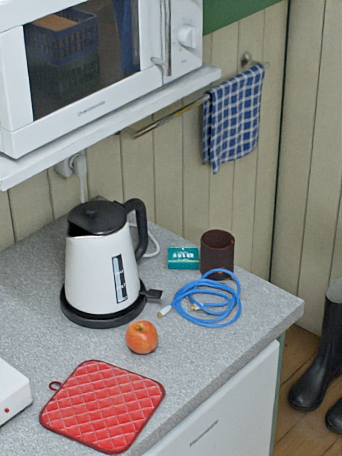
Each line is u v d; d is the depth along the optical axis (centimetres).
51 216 197.8
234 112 225.5
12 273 182.5
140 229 174.2
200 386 154.5
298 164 266.3
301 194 271.3
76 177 199.4
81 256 160.4
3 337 165.7
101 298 164.6
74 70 133.5
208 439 169.2
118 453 140.9
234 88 221.4
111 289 164.1
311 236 276.7
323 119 251.2
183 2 146.3
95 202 165.4
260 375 176.4
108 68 139.4
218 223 258.1
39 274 182.1
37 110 130.7
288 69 251.6
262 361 174.4
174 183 231.6
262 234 283.1
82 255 160.2
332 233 269.6
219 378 157.7
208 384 155.1
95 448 141.7
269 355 175.9
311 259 281.6
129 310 169.3
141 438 144.4
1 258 186.9
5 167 131.0
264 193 273.0
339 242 269.3
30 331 167.1
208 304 172.2
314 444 256.5
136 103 148.5
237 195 260.2
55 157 135.2
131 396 151.0
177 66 152.1
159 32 144.5
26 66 124.4
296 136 261.6
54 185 194.6
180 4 145.9
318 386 269.2
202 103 227.0
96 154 201.6
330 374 274.8
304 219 275.9
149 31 142.4
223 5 191.8
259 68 227.4
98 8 132.1
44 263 185.3
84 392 151.9
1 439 144.2
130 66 143.5
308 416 266.0
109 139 203.1
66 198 199.6
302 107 254.6
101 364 157.9
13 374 146.9
